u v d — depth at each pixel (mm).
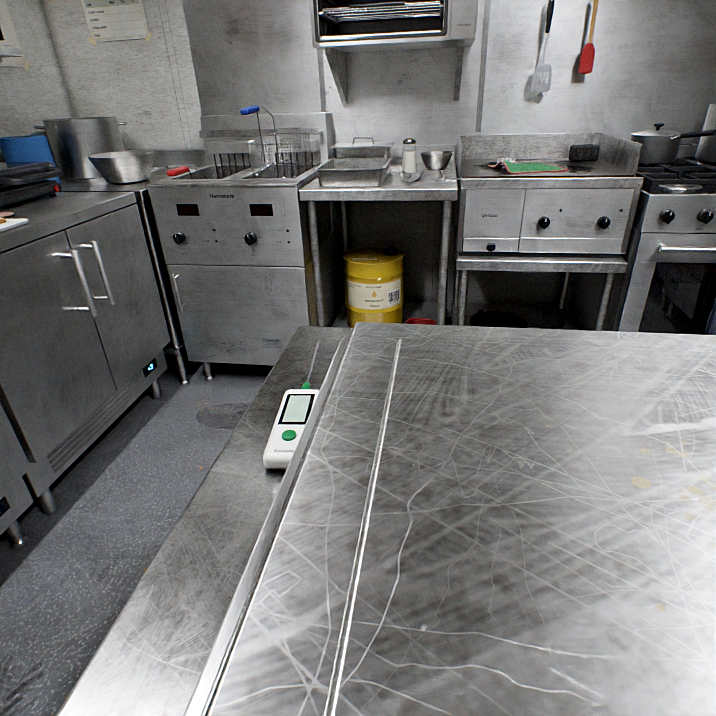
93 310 1544
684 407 133
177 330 2352
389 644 79
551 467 114
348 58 2110
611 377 148
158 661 294
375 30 2010
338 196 1726
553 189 1660
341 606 88
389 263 2105
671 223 1611
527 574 89
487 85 2077
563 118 2091
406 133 2216
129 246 1798
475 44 2014
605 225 1657
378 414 140
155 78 2274
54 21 2226
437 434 126
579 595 85
